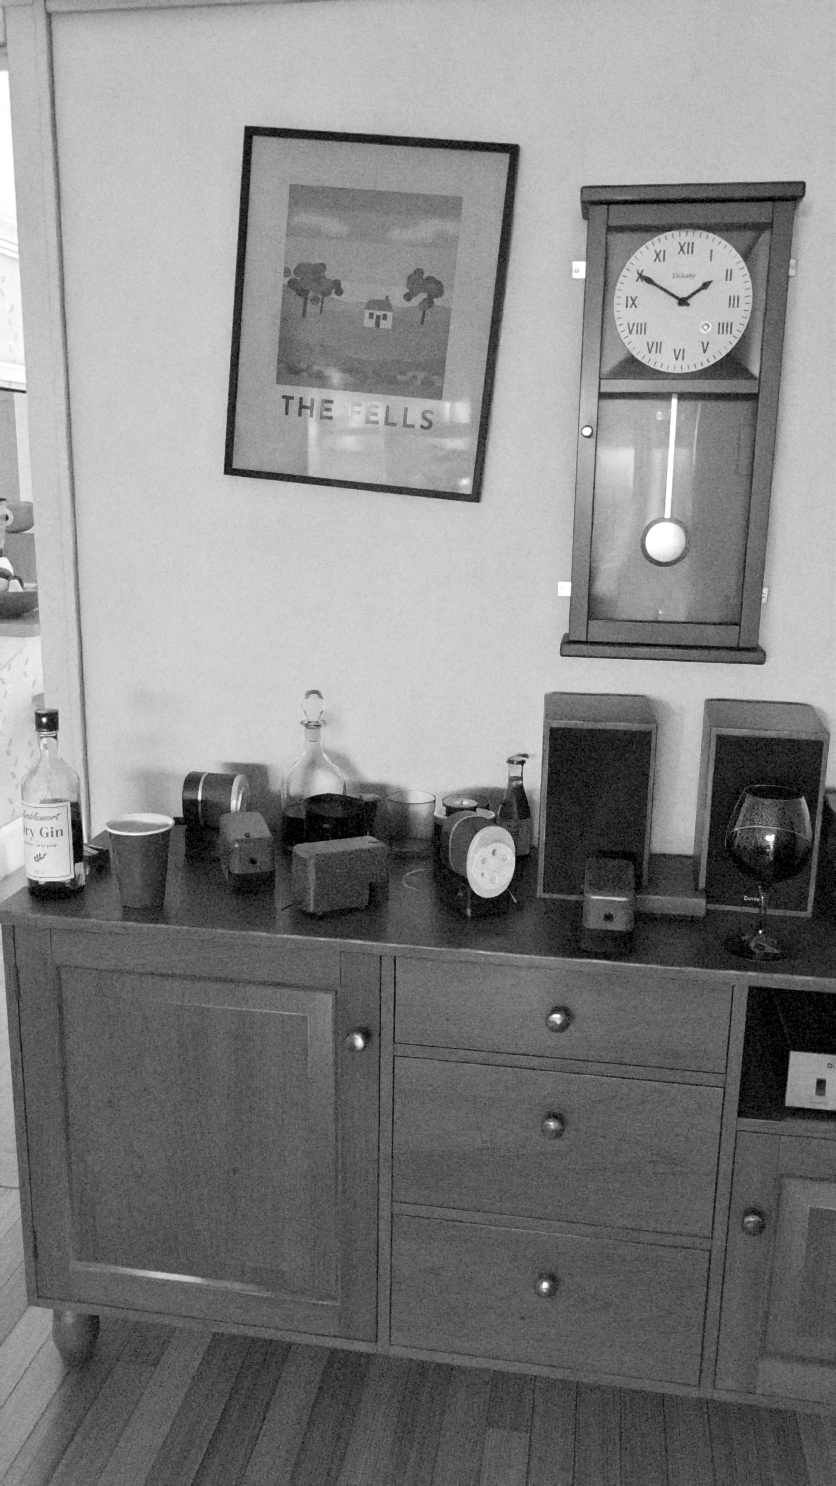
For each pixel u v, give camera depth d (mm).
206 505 1918
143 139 1805
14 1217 2188
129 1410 1744
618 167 1704
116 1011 1634
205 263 1832
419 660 1917
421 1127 1595
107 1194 1706
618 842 1657
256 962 1580
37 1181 1720
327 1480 1628
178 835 1964
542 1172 1580
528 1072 1550
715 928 1596
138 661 1999
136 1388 1786
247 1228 1679
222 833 1749
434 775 1957
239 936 1562
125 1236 1717
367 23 1716
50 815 1626
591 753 1633
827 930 1596
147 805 2056
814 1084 1518
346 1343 1694
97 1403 1756
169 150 1803
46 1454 1663
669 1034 1505
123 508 1943
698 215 1597
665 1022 1503
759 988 1902
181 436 1899
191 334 1860
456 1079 1570
